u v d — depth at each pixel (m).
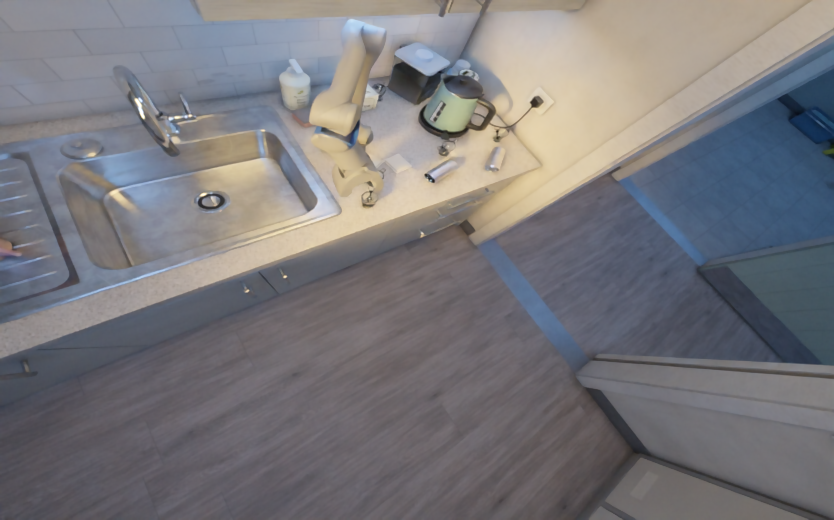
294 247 0.867
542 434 1.606
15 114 0.792
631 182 2.760
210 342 1.398
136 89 0.637
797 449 1.026
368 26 0.695
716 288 2.416
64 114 0.846
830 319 1.973
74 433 1.159
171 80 0.893
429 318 1.718
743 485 1.253
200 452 1.228
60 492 1.086
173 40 0.799
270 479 1.248
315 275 1.434
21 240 0.710
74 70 0.761
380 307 1.672
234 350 1.409
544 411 1.661
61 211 0.752
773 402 1.015
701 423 1.276
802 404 0.953
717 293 2.424
